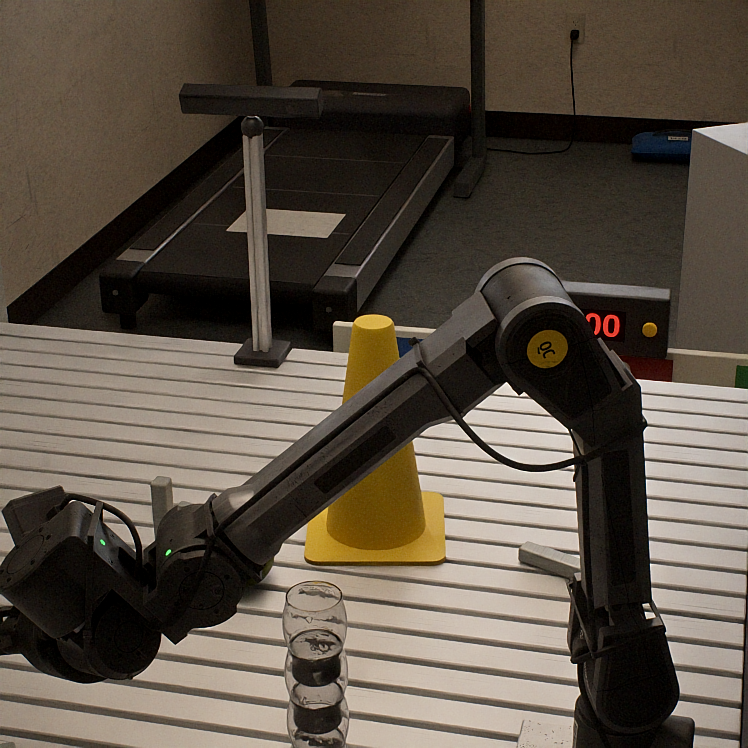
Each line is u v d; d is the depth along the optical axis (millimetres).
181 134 5089
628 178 5221
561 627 1388
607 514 1015
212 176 4701
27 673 1323
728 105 5470
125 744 1232
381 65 5711
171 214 4368
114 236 4589
